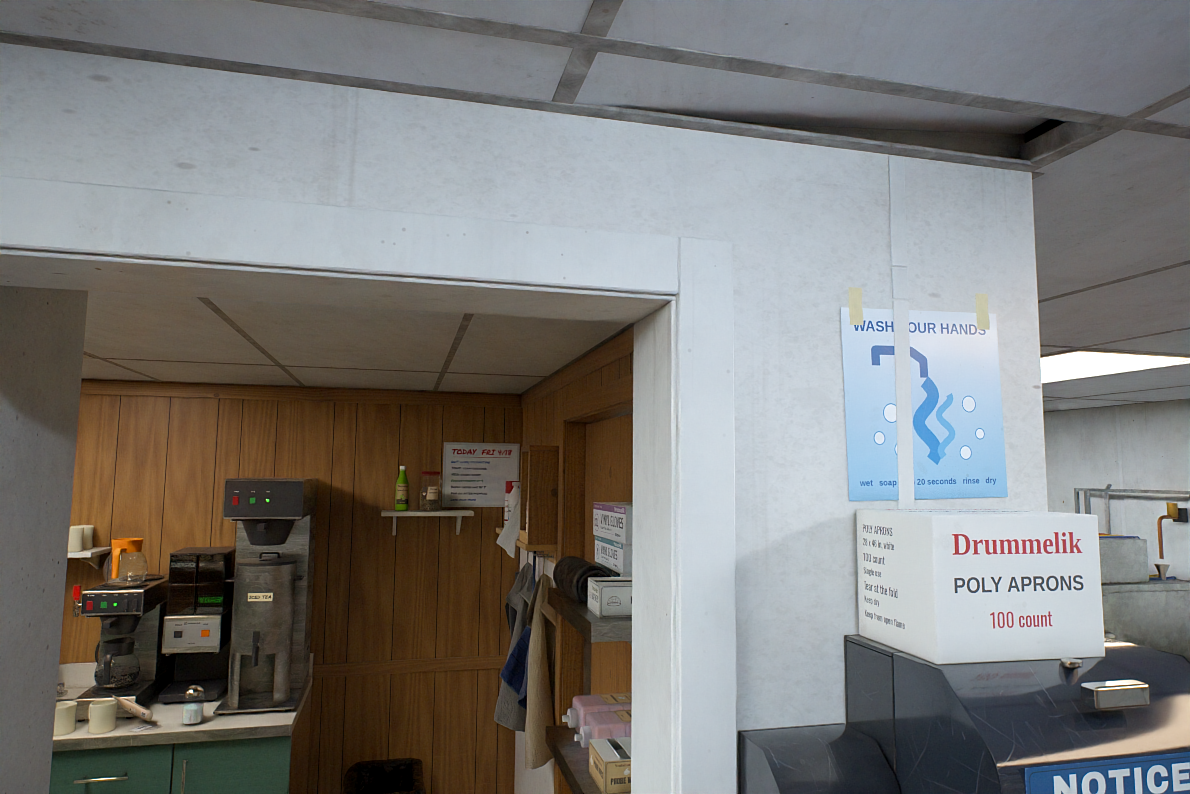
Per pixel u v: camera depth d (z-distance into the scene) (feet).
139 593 9.545
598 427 8.733
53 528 4.101
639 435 3.086
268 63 2.429
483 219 2.598
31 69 2.337
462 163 2.635
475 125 2.659
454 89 2.582
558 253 2.649
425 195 2.594
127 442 11.220
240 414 11.629
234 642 9.814
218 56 2.391
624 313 3.020
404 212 2.535
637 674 3.003
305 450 11.805
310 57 2.393
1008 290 3.140
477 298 2.786
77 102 2.359
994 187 3.173
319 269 2.470
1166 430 12.661
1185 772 2.201
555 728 5.701
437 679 11.957
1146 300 5.500
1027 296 3.161
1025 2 2.083
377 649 11.785
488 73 2.482
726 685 2.647
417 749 11.789
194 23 2.219
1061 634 2.467
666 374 2.795
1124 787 2.146
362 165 2.552
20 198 2.263
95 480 11.073
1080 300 5.549
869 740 2.583
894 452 2.933
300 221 2.450
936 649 2.373
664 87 2.610
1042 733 2.174
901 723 2.469
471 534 12.293
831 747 2.533
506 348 7.975
